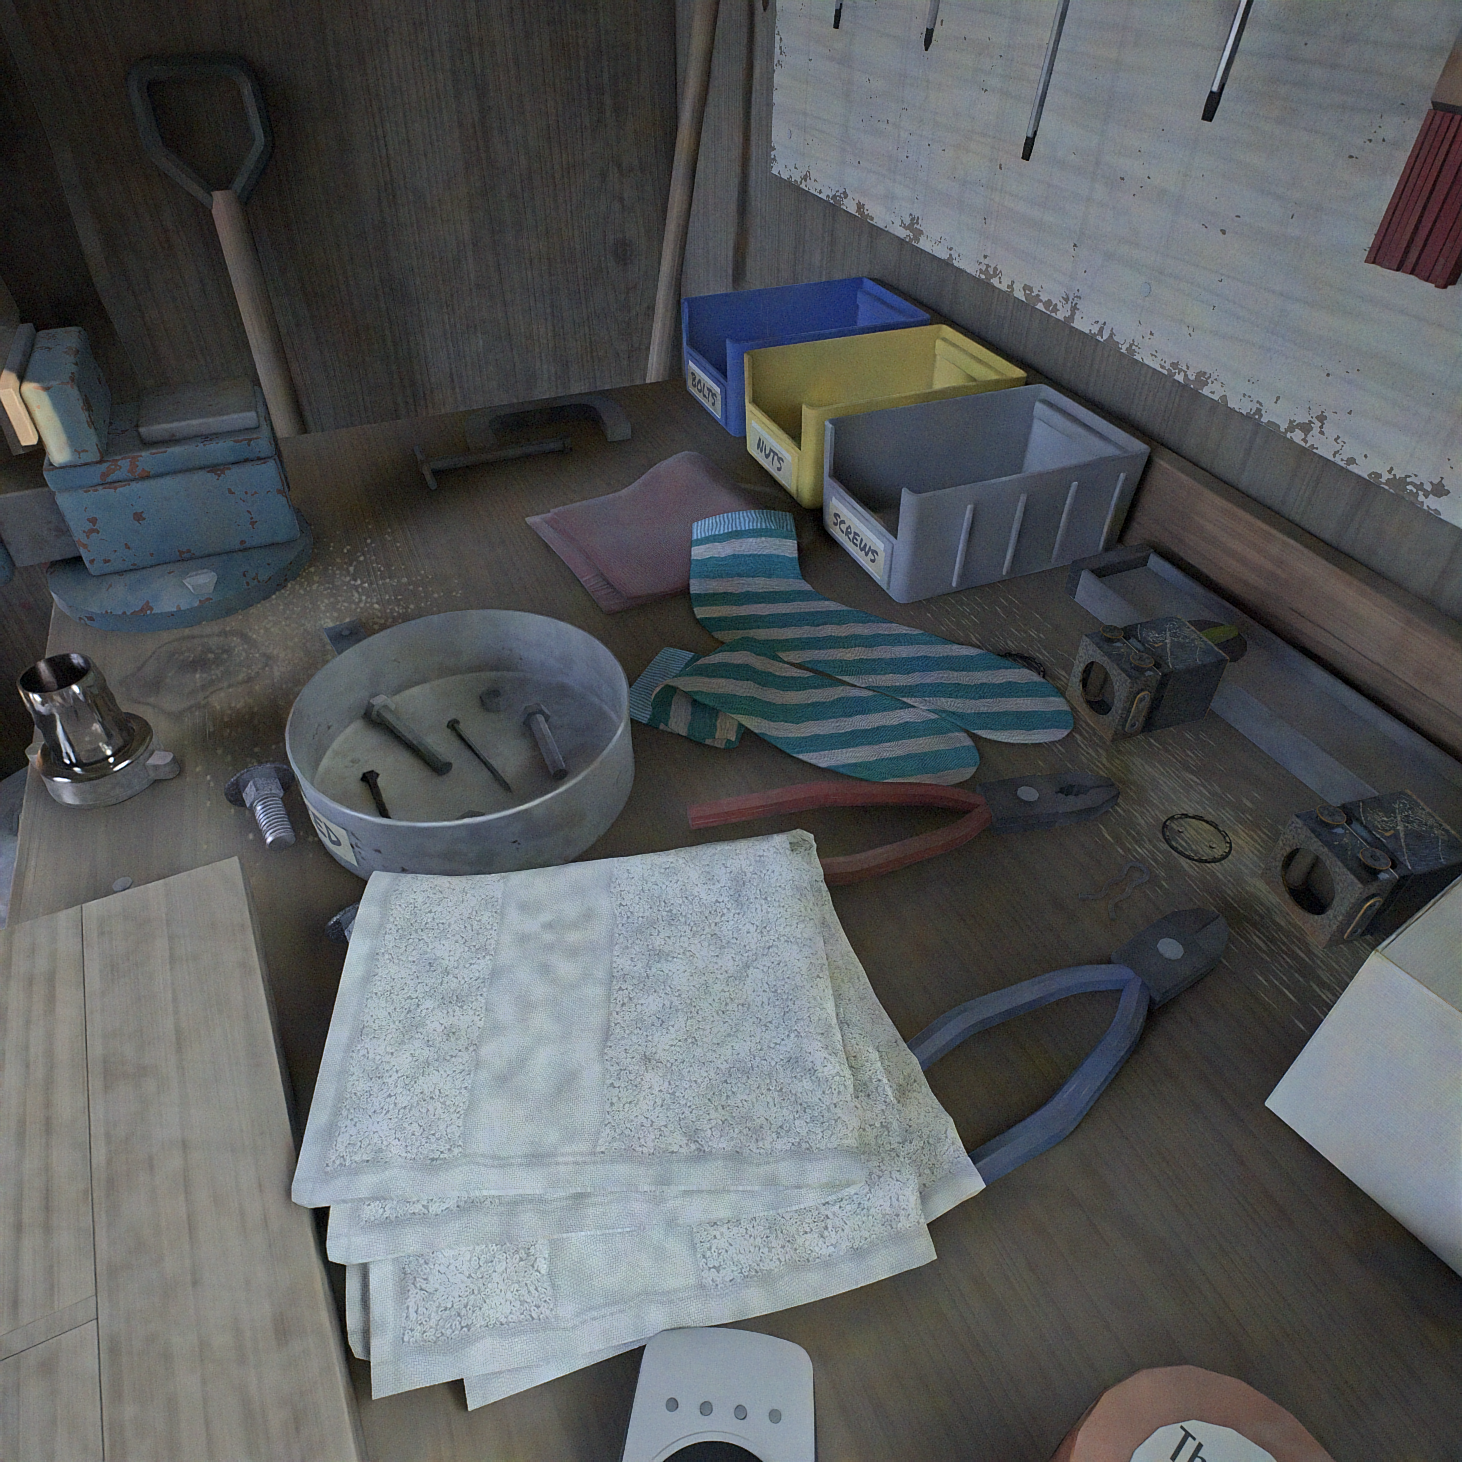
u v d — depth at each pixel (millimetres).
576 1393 284
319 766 472
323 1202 299
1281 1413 249
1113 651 496
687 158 992
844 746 494
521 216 1188
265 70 1005
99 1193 305
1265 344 526
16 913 410
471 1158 305
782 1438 260
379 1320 284
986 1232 321
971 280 762
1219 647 543
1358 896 386
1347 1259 316
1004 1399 285
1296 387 515
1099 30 572
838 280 834
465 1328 282
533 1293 288
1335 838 401
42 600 1231
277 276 1122
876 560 598
